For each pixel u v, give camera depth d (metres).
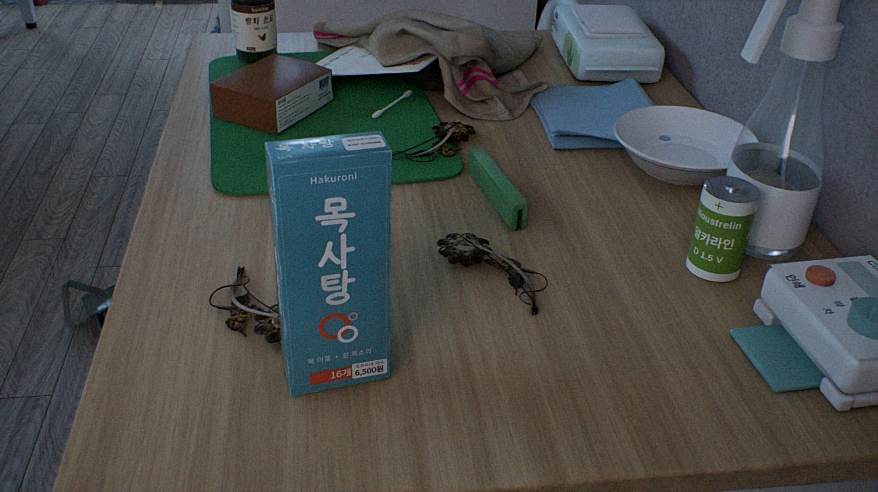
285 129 0.706
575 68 0.815
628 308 0.522
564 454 0.421
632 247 0.580
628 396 0.457
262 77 0.720
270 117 0.690
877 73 0.548
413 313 0.511
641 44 0.806
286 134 0.701
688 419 0.444
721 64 0.760
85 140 2.317
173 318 0.500
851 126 0.577
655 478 0.414
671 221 0.611
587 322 0.510
